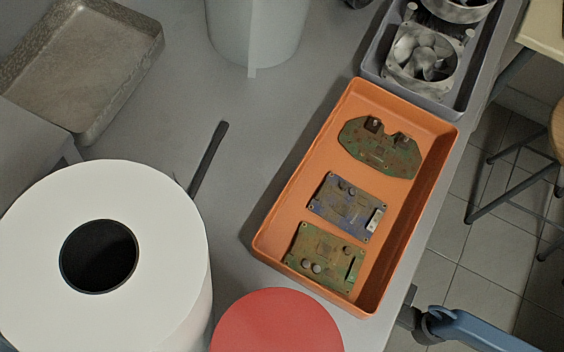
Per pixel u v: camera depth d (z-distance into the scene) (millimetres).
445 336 522
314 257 488
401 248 490
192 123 544
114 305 247
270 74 582
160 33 549
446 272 1446
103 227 272
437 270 1445
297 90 576
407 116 566
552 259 1496
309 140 550
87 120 532
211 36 596
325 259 488
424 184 539
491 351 492
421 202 522
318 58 598
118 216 266
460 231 1504
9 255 252
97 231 275
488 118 1690
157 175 278
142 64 540
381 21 633
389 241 507
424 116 551
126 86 527
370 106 574
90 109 538
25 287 246
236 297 471
